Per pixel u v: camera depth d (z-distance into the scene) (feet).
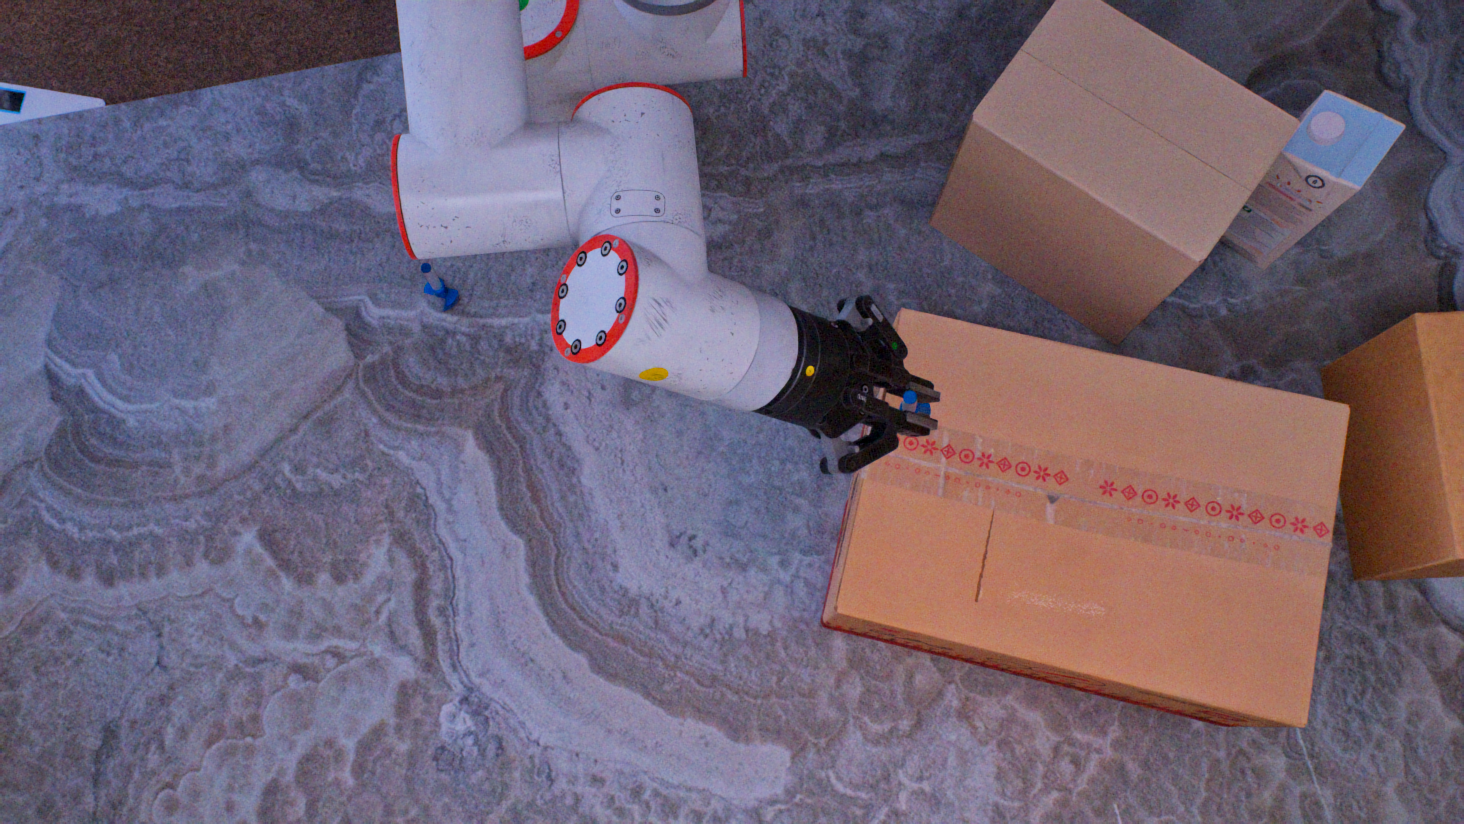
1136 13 4.850
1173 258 3.839
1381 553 4.211
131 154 4.749
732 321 2.808
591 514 4.459
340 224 4.690
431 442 4.516
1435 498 3.886
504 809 4.254
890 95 4.788
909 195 4.704
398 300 4.628
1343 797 4.253
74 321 4.616
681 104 2.957
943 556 3.820
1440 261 4.638
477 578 4.414
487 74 2.863
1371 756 4.280
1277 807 4.247
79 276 4.651
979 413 3.913
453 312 4.617
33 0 7.644
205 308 4.624
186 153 4.750
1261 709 3.721
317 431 4.527
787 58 4.822
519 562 4.425
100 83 7.533
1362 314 4.598
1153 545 3.828
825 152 4.742
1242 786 4.261
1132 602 3.793
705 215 4.692
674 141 2.889
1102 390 3.926
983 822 4.239
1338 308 4.604
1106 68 3.902
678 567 4.418
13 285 4.645
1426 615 4.376
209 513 4.467
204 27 7.606
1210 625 3.776
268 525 4.457
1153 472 3.874
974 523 3.842
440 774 4.279
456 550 4.435
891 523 3.839
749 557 4.424
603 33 4.081
